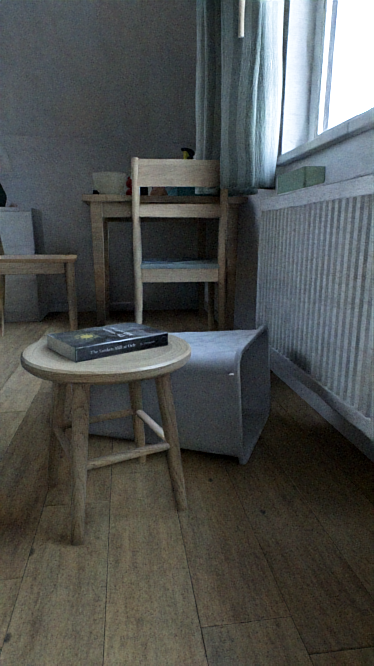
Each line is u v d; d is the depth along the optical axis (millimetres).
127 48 2618
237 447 1050
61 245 3134
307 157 1473
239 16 1427
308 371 1214
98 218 2049
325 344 1105
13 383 1689
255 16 1421
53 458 984
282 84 1680
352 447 1191
